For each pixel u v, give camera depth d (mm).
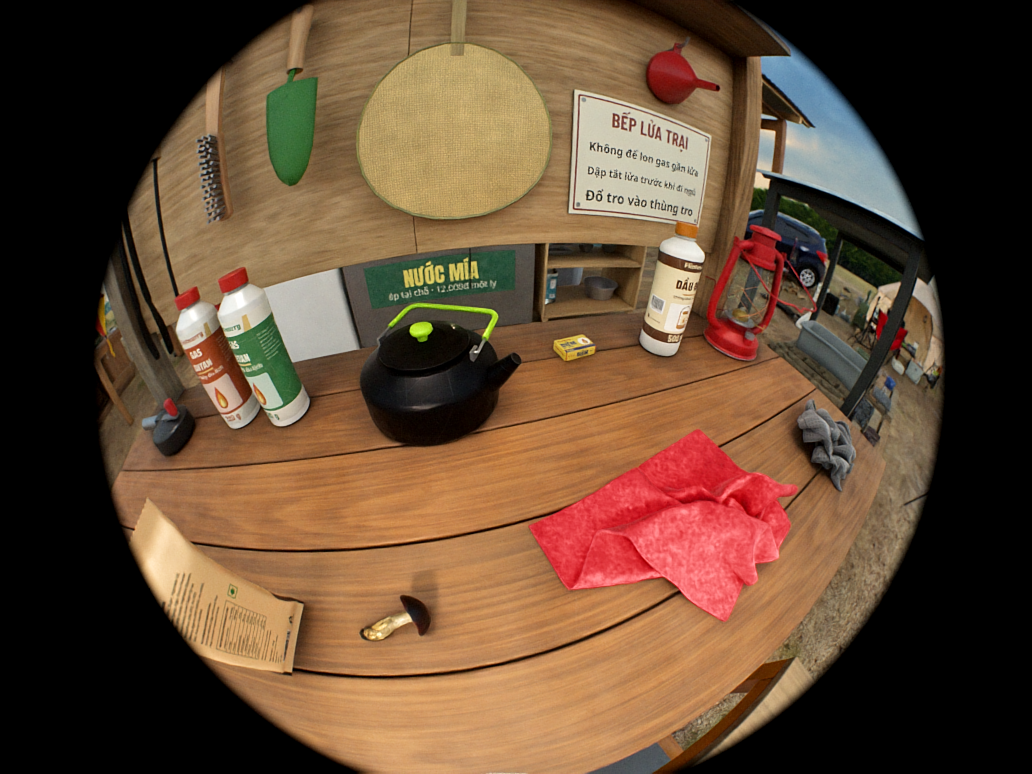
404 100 231
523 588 200
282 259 327
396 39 190
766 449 302
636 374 434
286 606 127
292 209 292
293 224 305
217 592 71
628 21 214
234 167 210
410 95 229
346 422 340
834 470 232
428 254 1594
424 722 99
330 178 290
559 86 291
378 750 68
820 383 660
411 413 283
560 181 390
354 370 429
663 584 193
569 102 311
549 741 92
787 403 374
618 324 564
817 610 502
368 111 225
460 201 331
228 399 279
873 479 213
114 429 889
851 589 477
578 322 564
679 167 405
